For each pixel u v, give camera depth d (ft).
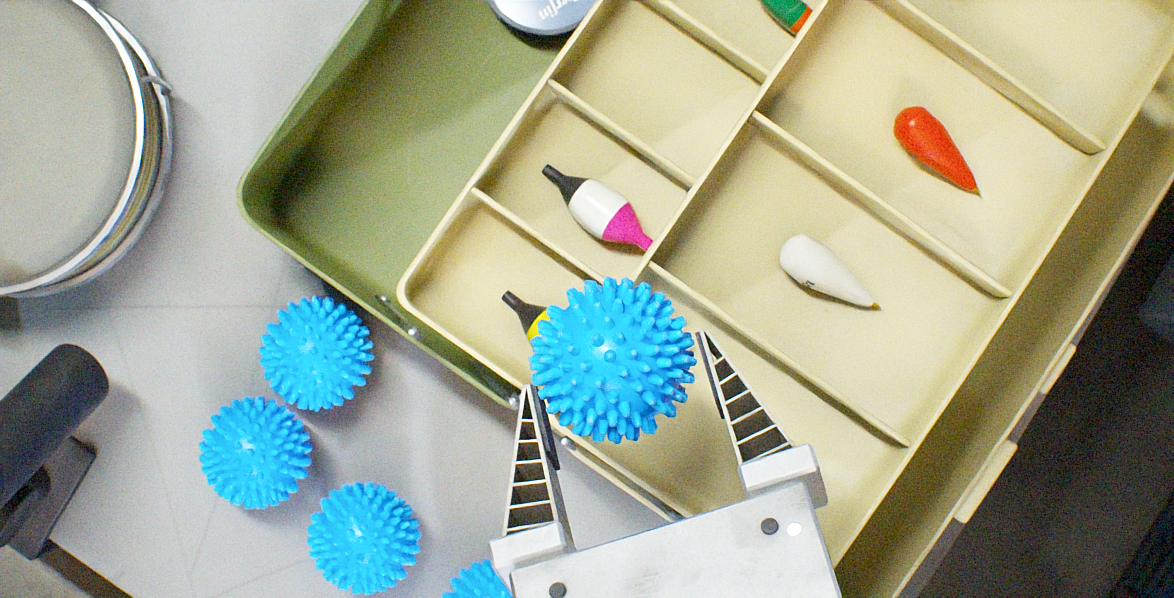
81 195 2.922
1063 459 5.580
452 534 3.163
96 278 3.187
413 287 2.794
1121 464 5.578
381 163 3.187
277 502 3.064
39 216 2.913
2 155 2.902
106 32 2.966
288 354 2.995
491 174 2.803
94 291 3.186
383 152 3.188
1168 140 3.033
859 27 2.563
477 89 3.194
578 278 2.808
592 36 2.818
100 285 3.187
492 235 2.812
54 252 2.935
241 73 3.206
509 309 2.806
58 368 2.926
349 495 3.004
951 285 2.544
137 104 2.960
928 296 2.544
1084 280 2.978
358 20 2.897
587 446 2.433
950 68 2.560
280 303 3.185
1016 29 2.563
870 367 2.539
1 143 2.902
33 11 2.941
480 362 2.939
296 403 3.175
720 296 2.544
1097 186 3.088
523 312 2.766
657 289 2.545
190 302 3.185
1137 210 2.907
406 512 3.040
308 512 3.165
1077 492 5.574
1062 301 3.054
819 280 2.484
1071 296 3.002
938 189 2.551
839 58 2.561
